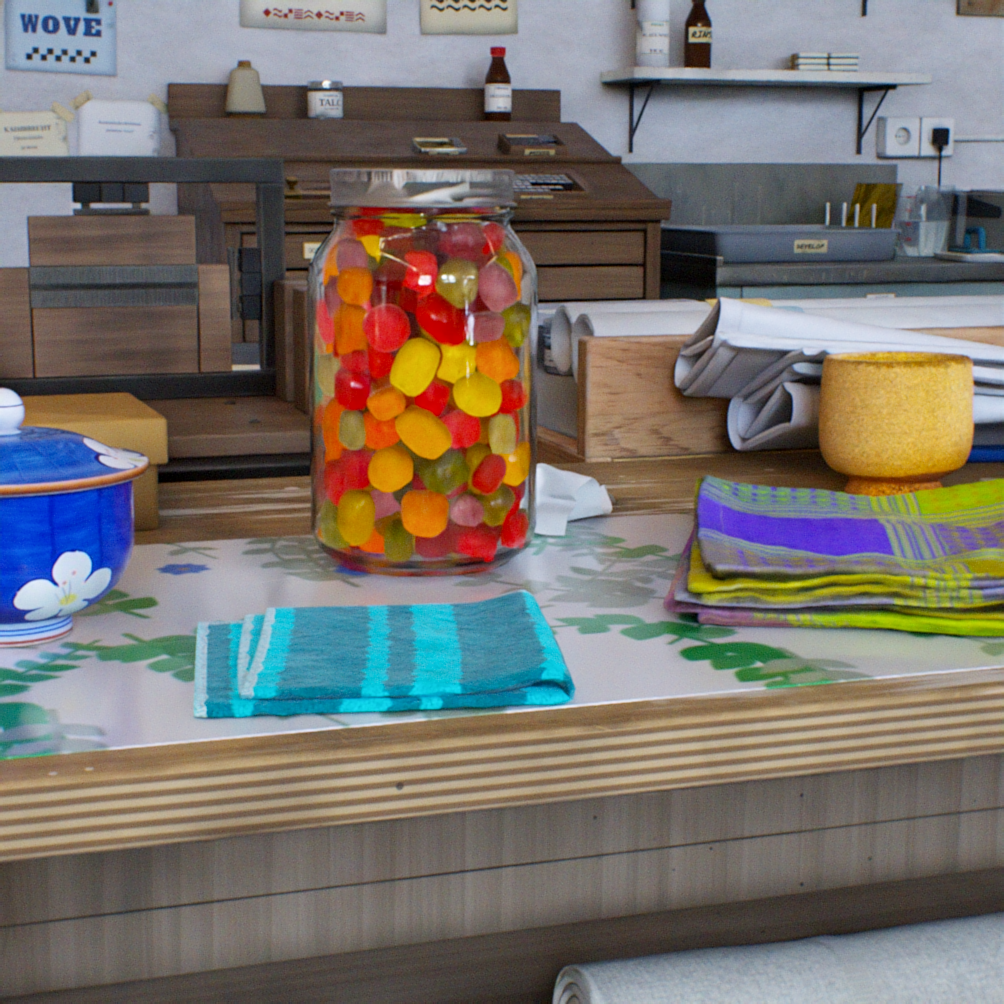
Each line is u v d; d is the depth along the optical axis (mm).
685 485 992
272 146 3350
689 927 1091
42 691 594
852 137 4040
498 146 3475
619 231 3417
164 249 1229
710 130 3933
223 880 1026
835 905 1124
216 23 3574
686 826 1112
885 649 649
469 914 1077
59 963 1005
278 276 1256
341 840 1044
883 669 623
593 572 772
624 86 3856
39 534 621
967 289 3488
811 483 1000
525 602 668
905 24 4033
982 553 745
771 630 675
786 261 3444
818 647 652
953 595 657
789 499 867
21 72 3478
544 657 589
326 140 3416
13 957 996
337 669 594
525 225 3216
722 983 858
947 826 1172
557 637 664
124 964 1016
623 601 720
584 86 3829
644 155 3897
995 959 891
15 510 616
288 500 944
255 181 1240
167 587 742
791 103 3981
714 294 3340
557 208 3192
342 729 557
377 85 3693
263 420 1144
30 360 1214
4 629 646
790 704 584
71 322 1218
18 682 604
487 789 552
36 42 3473
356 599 722
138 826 520
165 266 1231
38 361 1216
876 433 916
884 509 857
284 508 921
